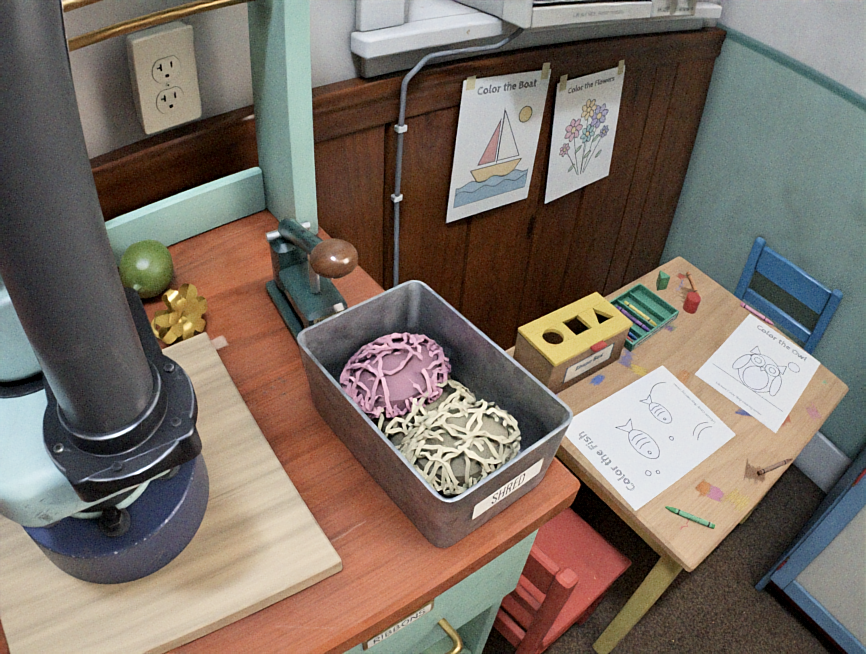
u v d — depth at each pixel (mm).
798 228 1404
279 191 746
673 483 984
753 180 1465
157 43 605
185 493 431
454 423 502
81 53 611
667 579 963
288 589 435
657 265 1844
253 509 477
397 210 1051
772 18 1216
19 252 200
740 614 1309
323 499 511
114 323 250
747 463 1015
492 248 1291
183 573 429
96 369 250
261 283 702
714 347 1224
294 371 611
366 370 541
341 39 829
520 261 1380
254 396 585
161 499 424
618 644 1269
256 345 633
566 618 1037
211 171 800
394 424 526
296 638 420
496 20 910
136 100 654
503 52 1002
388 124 950
